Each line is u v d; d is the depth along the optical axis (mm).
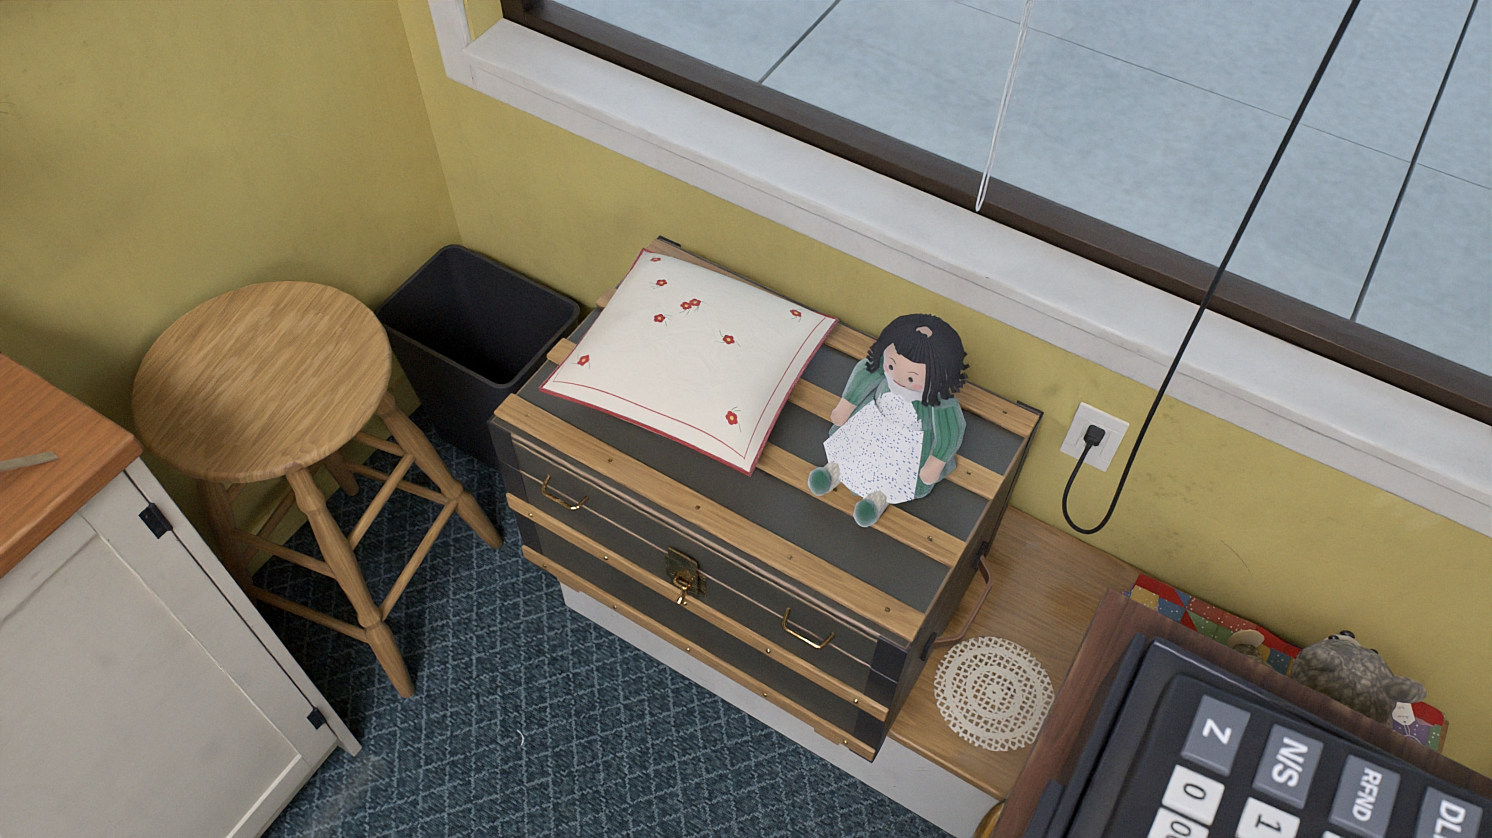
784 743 1841
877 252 1511
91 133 1364
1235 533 1547
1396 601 1474
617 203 1774
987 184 1389
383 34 1714
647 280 1385
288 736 1610
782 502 1324
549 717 1860
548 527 1513
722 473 1347
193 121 1484
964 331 1551
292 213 1713
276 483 1965
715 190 1601
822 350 1460
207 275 1621
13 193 1311
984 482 1336
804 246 1605
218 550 1909
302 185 1706
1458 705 1553
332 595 1984
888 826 1766
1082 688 902
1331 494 1402
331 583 1998
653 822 1764
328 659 1914
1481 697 1517
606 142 1656
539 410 1387
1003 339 1521
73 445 1082
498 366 2203
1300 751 714
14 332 1392
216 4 1436
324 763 1810
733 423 1282
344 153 1753
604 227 1840
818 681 1389
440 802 1777
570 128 1679
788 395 1347
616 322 1345
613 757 1823
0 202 1302
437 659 1917
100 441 1086
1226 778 717
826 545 1292
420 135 1891
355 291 1922
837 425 1339
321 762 1733
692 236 1730
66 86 1310
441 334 2075
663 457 1359
